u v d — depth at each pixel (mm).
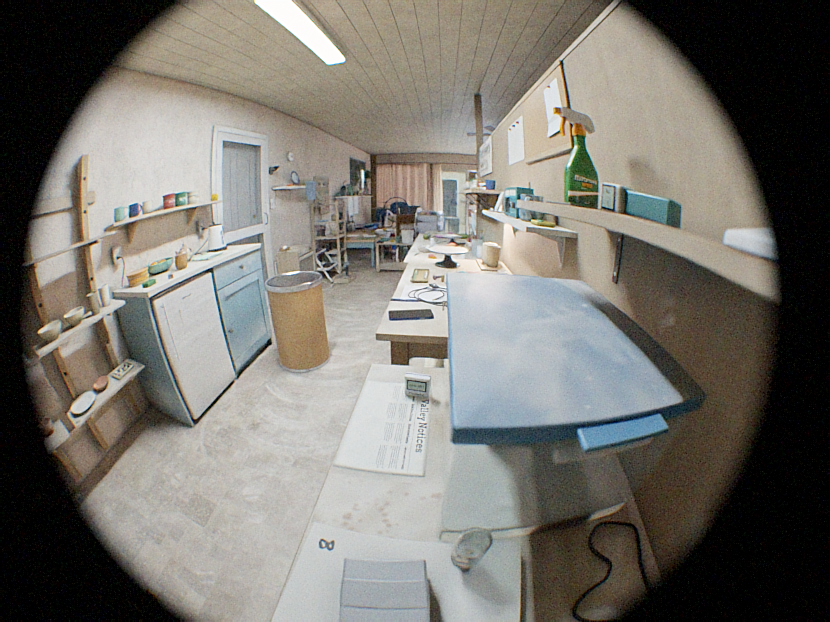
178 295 1308
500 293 531
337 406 1736
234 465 1190
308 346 2035
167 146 1371
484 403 249
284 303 1880
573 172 458
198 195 1754
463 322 413
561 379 272
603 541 248
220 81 1514
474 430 221
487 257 1621
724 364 176
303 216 4099
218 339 1702
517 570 234
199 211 1976
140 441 1109
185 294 1369
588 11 575
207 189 2019
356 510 389
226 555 667
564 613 151
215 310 1668
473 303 483
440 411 631
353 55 1655
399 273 4638
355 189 6218
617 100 359
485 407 243
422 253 2241
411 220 5116
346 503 402
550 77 649
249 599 494
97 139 676
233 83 1660
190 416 1411
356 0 843
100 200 878
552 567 240
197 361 1477
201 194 1954
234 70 1413
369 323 2894
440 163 7579
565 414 221
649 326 394
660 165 297
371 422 599
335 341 2543
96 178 786
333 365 2181
